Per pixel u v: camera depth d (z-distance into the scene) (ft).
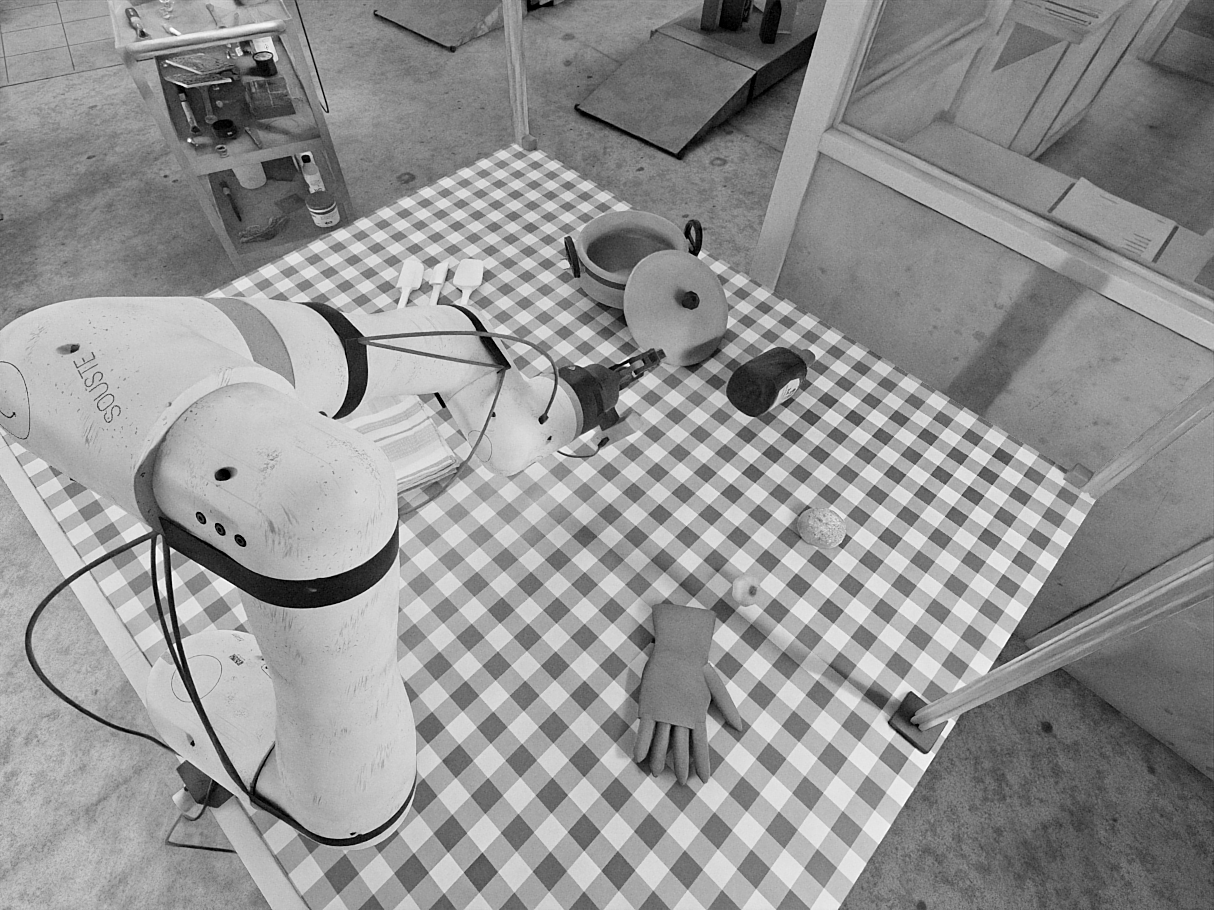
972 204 3.972
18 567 5.922
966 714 5.481
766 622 3.191
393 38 11.863
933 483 3.686
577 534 3.427
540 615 3.172
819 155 4.555
